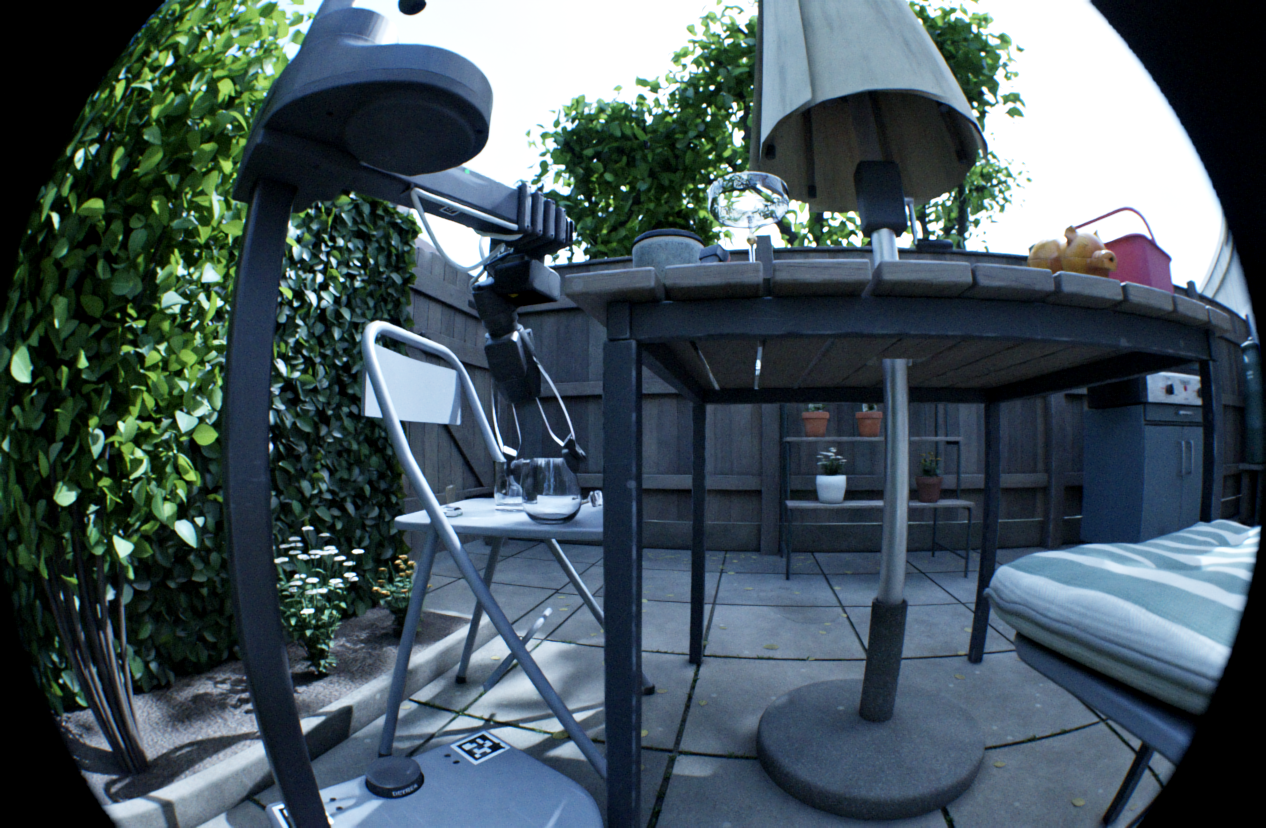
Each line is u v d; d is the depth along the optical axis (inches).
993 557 40.03
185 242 23.24
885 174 28.74
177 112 15.10
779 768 26.92
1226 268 65.97
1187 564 6.30
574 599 69.50
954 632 48.63
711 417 103.10
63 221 10.87
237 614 12.08
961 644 45.03
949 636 47.75
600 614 41.32
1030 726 26.79
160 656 28.96
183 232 19.53
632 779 18.23
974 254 88.42
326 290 50.83
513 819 17.22
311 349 49.43
